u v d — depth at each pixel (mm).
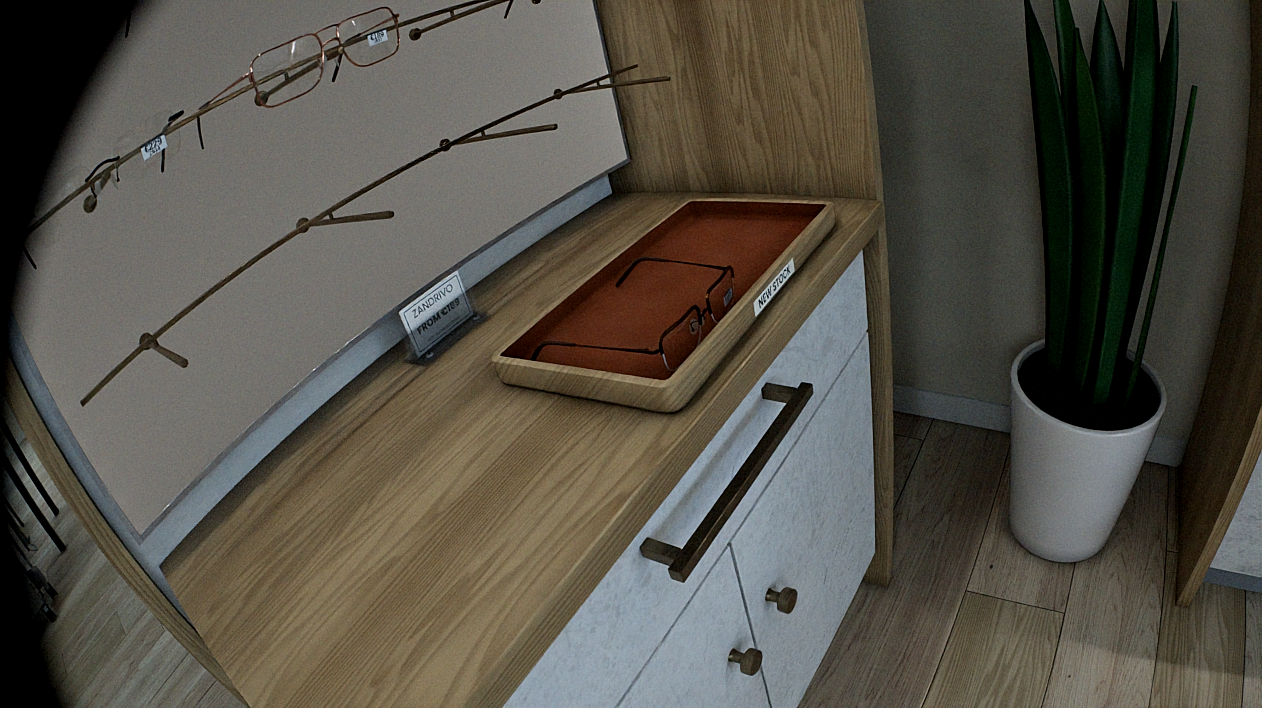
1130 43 751
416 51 551
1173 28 639
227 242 433
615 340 582
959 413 1545
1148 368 1052
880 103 1182
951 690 1035
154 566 437
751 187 847
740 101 771
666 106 822
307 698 324
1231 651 925
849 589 1073
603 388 504
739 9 686
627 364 547
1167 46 664
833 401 824
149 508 397
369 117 531
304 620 376
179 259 392
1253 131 778
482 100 650
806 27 668
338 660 347
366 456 518
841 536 967
